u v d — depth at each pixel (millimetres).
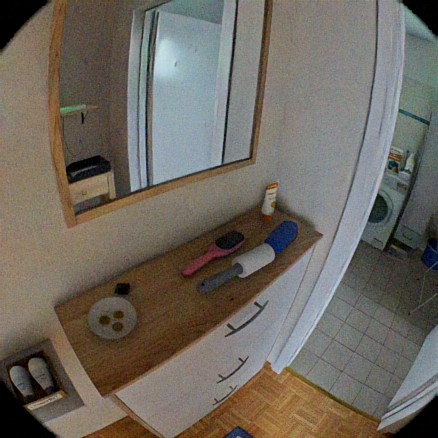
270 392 1215
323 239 867
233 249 679
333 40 572
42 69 268
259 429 992
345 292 1957
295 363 1396
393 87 502
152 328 462
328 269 874
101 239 514
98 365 363
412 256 2415
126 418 939
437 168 1908
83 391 639
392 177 2149
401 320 1635
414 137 2230
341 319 1708
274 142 845
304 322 1043
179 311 509
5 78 221
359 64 554
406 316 1665
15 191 323
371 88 562
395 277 2111
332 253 842
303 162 826
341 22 520
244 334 696
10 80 230
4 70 211
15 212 336
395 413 815
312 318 1001
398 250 2504
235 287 583
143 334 446
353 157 690
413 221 2310
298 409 1098
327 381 1256
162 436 736
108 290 528
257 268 610
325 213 829
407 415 669
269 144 828
